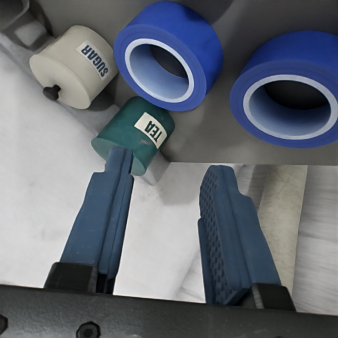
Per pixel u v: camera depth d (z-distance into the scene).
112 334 0.055
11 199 0.398
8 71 0.386
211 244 0.113
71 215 0.463
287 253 0.502
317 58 0.211
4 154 0.389
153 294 0.606
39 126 0.419
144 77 0.336
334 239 0.542
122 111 0.419
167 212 0.621
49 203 0.436
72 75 0.326
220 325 0.061
